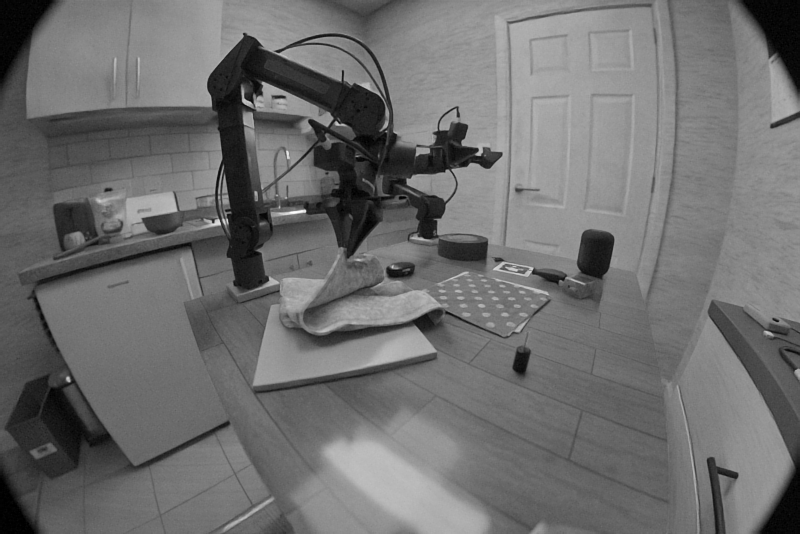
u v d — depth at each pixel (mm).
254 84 394
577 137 1065
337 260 337
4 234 491
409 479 156
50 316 454
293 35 1299
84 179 744
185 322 818
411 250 780
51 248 684
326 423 204
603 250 511
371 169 391
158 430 758
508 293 453
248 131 387
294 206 1551
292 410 215
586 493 128
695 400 276
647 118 822
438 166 736
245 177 395
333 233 1290
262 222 443
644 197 937
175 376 806
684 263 871
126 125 807
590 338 309
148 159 954
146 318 706
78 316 526
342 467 165
